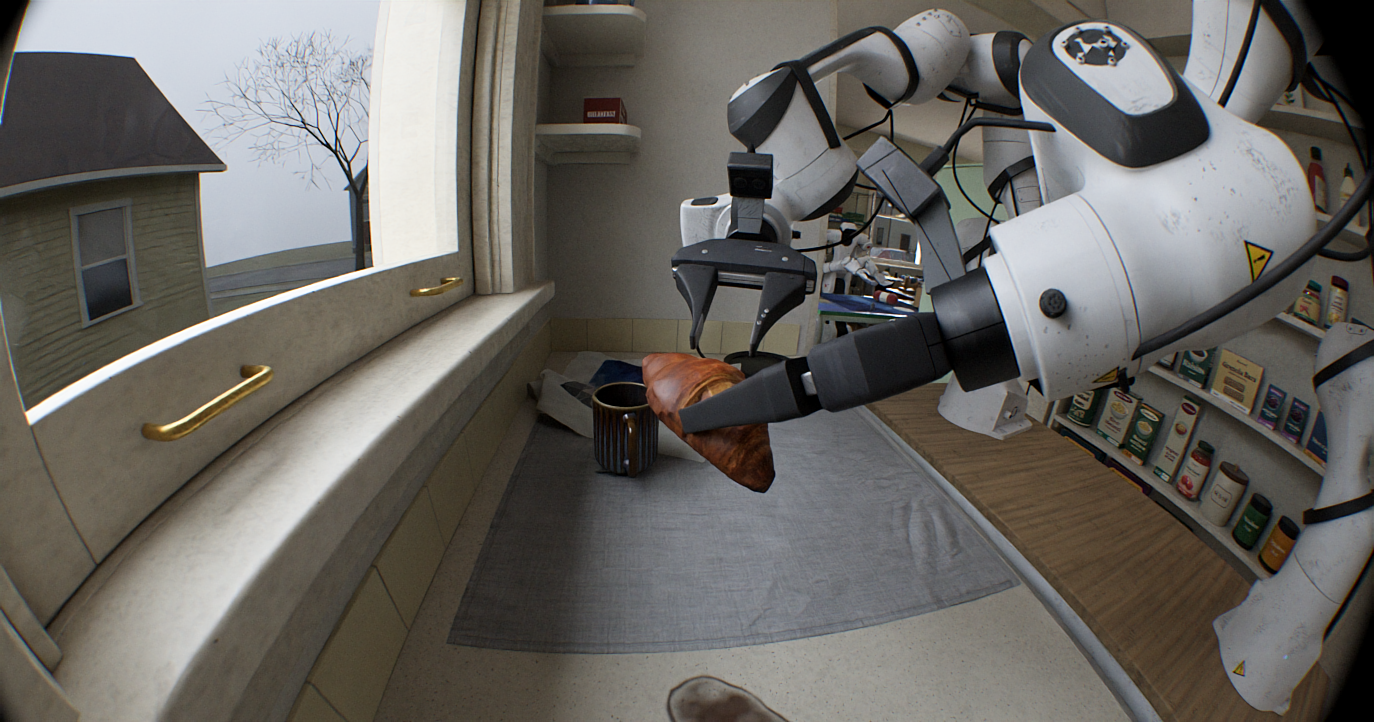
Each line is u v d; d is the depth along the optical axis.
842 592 0.361
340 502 0.162
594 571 0.385
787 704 0.256
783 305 0.363
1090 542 0.360
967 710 0.223
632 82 0.796
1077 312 0.113
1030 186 0.491
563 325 0.990
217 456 0.157
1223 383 0.505
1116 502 0.424
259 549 0.113
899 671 0.272
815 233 0.950
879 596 0.352
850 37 0.384
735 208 0.439
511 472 0.533
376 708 0.213
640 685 0.274
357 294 0.304
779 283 0.373
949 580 0.359
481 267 0.577
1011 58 0.358
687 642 0.313
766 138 0.419
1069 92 0.105
